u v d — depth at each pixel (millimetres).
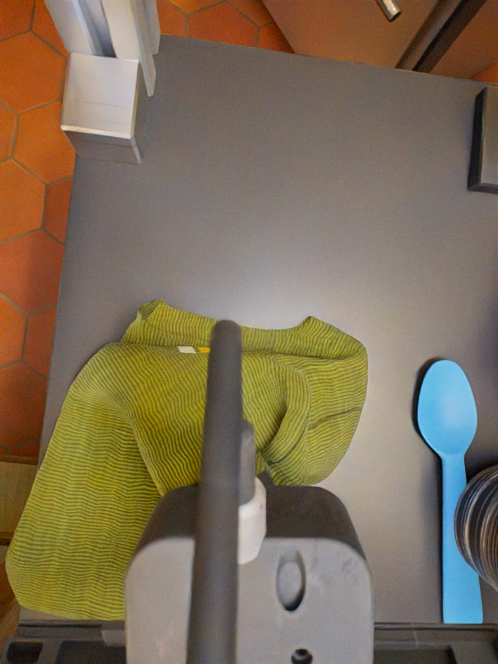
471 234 293
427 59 779
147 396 233
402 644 168
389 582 280
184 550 90
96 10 226
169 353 243
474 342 290
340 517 101
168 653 93
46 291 1017
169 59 283
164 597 91
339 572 90
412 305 288
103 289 274
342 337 279
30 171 1025
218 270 280
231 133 284
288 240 284
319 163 288
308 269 284
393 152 292
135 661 93
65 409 248
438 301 290
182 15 1067
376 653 169
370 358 285
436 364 278
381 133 292
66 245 273
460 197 294
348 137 290
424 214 291
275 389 244
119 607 262
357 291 286
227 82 285
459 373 280
